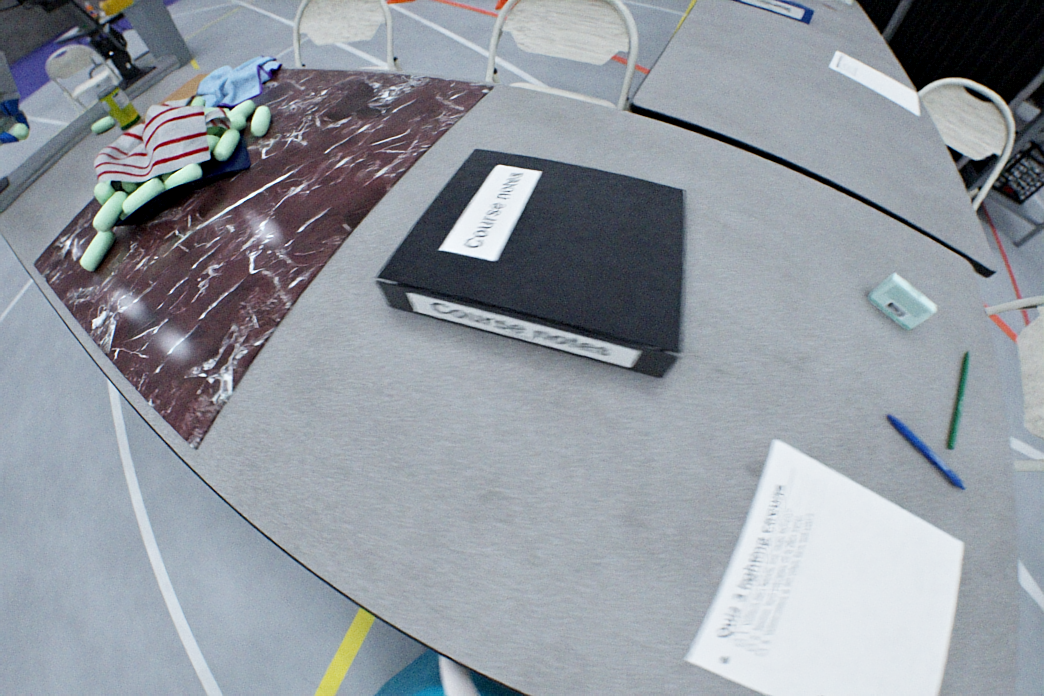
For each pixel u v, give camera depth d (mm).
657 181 488
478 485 319
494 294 348
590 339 335
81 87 2018
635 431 337
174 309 415
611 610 268
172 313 412
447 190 442
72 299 439
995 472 281
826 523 284
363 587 279
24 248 531
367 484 320
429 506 312
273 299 413
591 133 541
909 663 213
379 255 439
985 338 363
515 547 295
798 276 412
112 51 727
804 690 219
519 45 998
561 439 336
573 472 322
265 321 399
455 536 300
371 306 406
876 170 526
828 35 885
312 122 595
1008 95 1024
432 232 397
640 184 459
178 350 386
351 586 279
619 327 329
